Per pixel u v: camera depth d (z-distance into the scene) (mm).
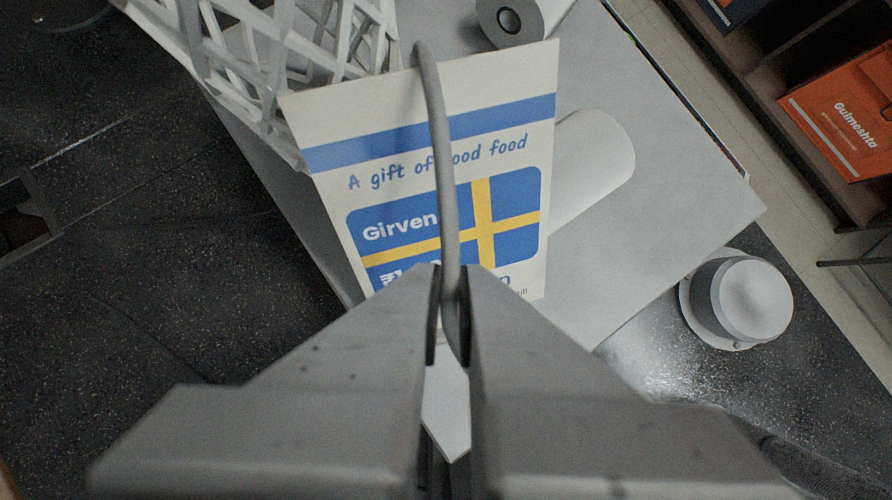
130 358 263
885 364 1244
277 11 79
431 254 158
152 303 270
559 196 162
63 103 289
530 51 114
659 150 219
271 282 279
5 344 259
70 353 261
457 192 141
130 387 260
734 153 1332
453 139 126
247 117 133
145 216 280
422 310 68
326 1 160
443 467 250
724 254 305
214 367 266
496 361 52
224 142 294
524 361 52
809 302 307
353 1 90
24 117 285
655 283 205
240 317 273
